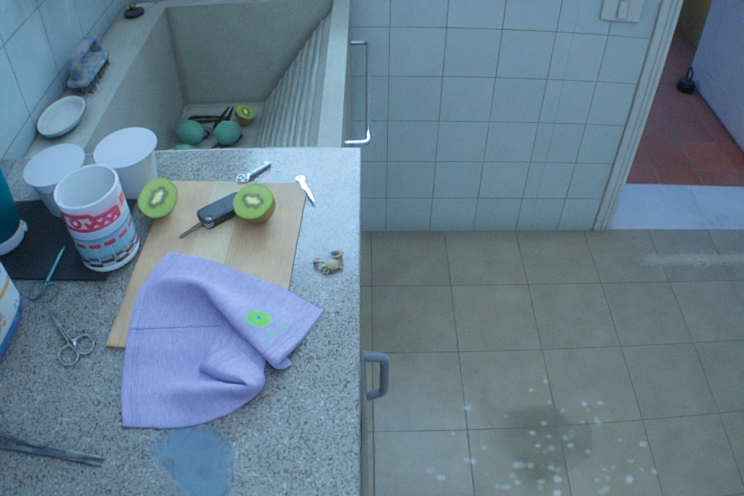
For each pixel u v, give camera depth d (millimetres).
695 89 2843
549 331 1823
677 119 2643
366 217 2056
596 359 1754
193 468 589
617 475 1501
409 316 1857
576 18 1545
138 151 825
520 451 1555
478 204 2025
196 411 629
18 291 739
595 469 1515
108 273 763
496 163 1902
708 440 1562
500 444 1569
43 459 583
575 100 1735
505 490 1480
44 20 1049
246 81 1591
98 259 739
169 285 728
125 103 1202
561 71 1664
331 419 633
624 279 1970
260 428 623
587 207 2045
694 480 1482
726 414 1616
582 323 1845
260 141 1474
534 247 2064
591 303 1899
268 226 823
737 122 2506
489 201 2017
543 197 2008
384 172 1919
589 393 1675
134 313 714
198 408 630
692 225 2157
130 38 1306
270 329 687
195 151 943
